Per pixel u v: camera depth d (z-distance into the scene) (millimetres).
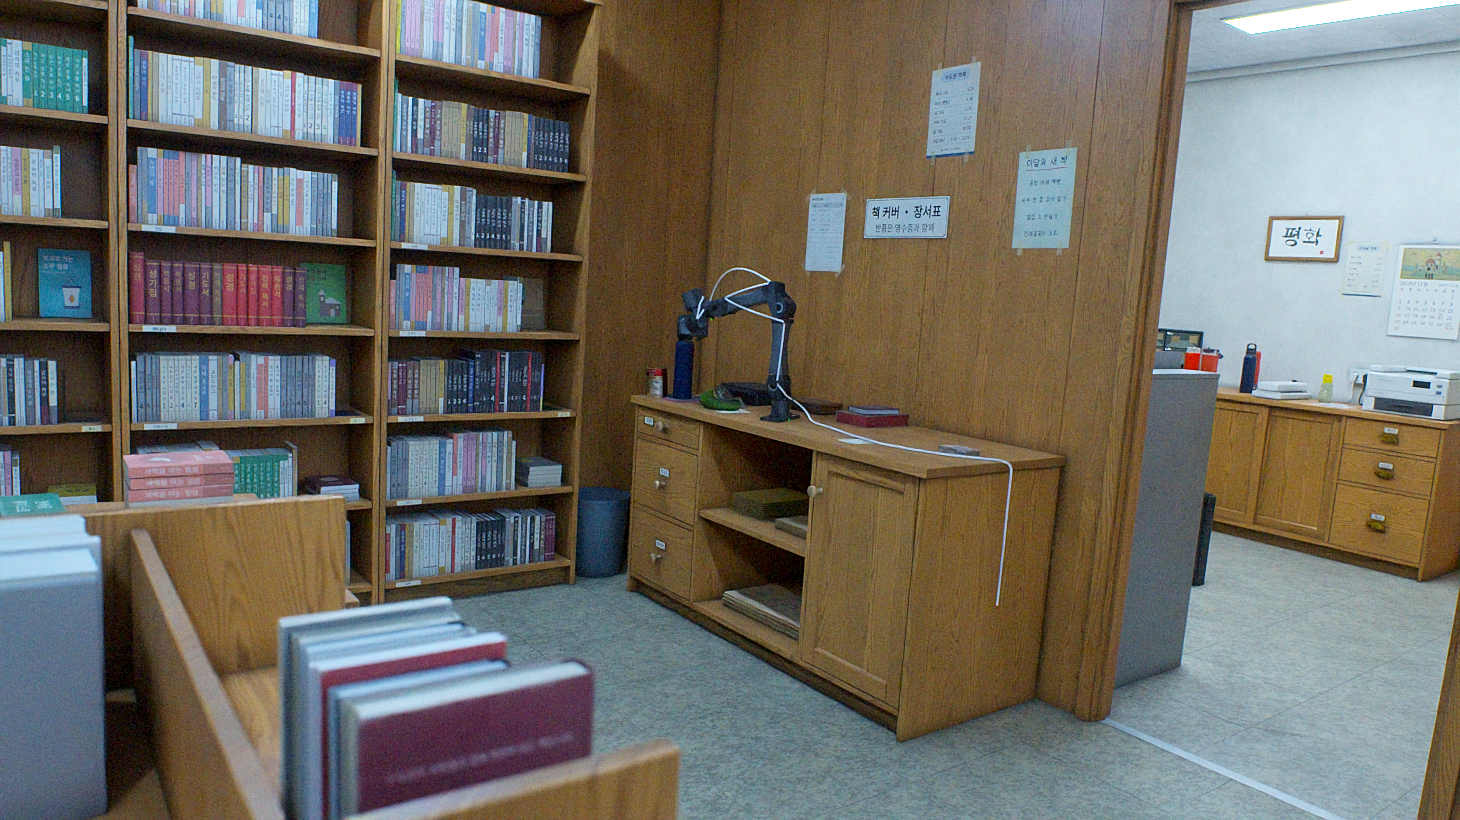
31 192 2723
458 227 3478
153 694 899
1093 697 2925
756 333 4187
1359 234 5435
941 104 3331
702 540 3523
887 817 2329
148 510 1047
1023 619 2985
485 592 3762
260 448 3441
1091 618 2910
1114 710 3033
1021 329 3100
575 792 550
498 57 3471
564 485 3895
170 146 3140
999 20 3126
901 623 2710
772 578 3749
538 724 607
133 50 2829
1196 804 2471
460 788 581
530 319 3939
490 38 3445
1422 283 5181
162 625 817
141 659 980
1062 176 2960
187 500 1767
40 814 784
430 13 3312
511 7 3743
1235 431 5525
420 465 3523
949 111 3304
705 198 4420
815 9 3825
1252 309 5933
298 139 3104
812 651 3015
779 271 4052
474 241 3527
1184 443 3239
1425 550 4756
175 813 799
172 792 809
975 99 3214
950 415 3344
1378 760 2773
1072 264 2943
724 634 3451
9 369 2753
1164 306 6393
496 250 3551
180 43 3112
